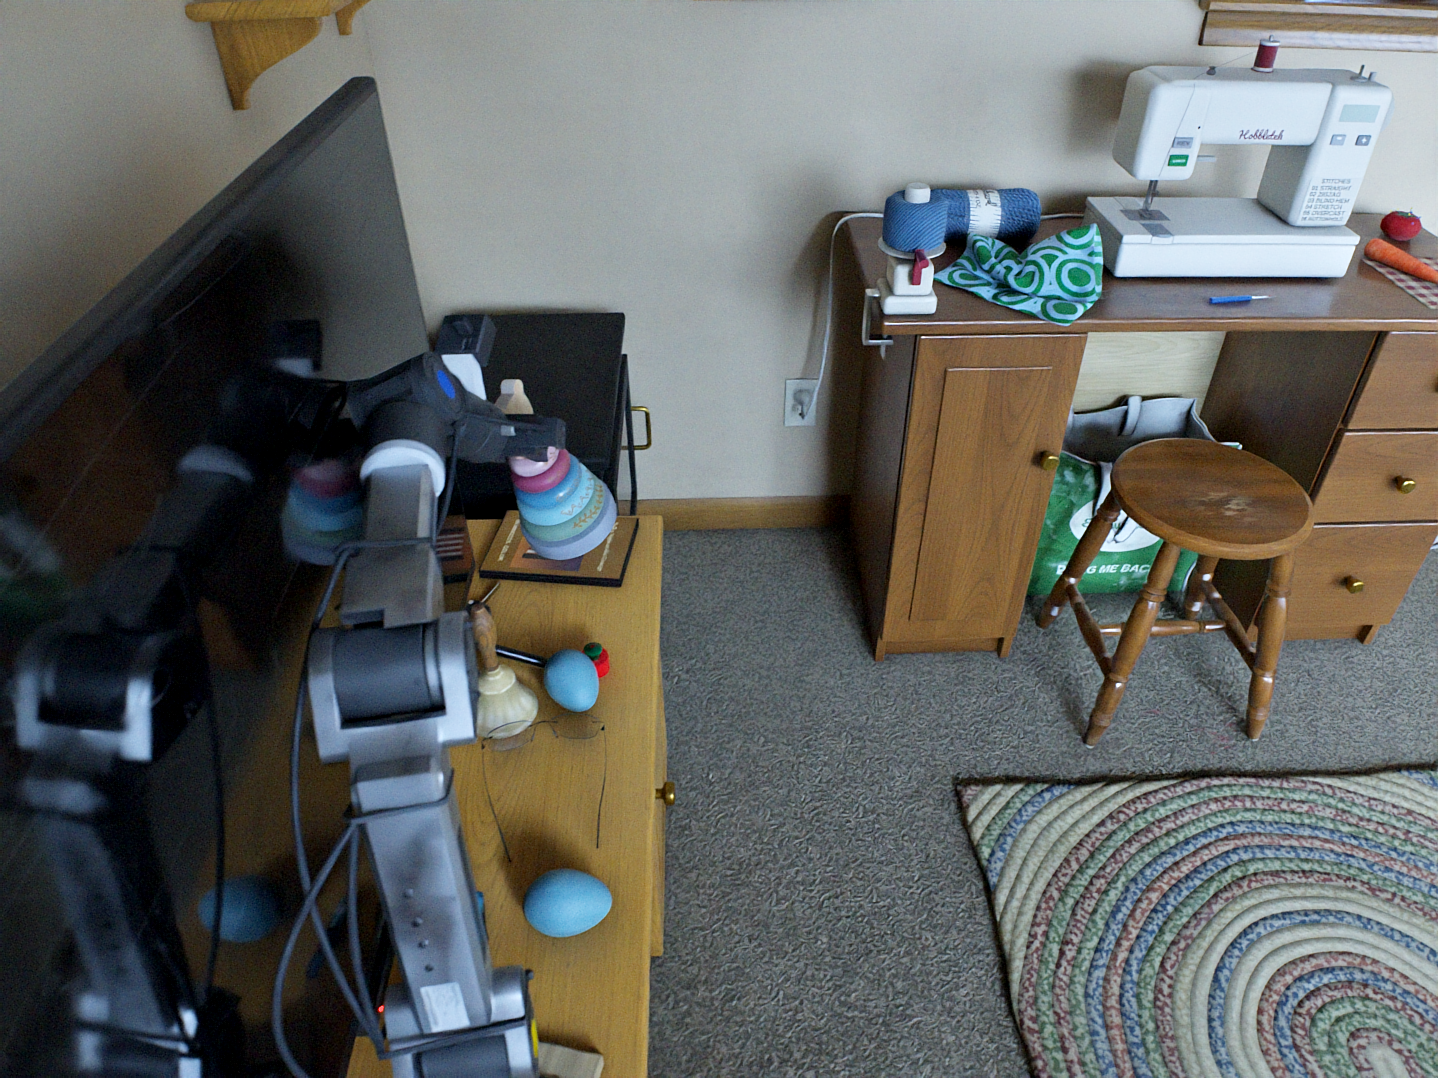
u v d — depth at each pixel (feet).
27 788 1.269
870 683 6.184
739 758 5.717
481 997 2.056
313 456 2.289
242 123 3.763
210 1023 1.718
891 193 5.922
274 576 2.062
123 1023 1.455
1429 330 4.834
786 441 7.020
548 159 5.722
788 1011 4.527
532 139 5.646
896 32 5.351
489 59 5.363
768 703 6.055
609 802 3.266
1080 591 6.813
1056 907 4.894
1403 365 5.001
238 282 1.920
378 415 2.316
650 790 3.308
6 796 1.227
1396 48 5.397
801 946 4.786
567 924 2.777
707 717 5.967
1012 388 5.004
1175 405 6.569
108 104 2.870
